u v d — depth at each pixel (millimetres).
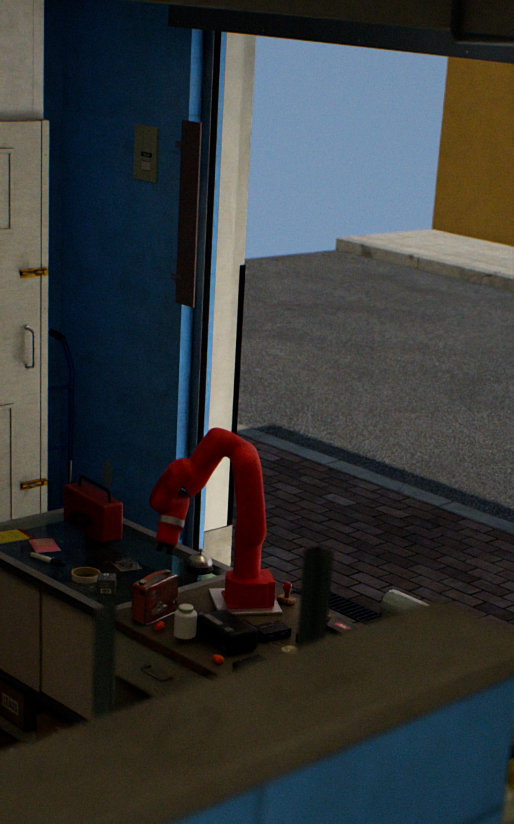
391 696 1216
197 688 1205
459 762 1335
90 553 7059
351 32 5052
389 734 1244
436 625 1359
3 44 5523
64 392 6921
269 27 5317
